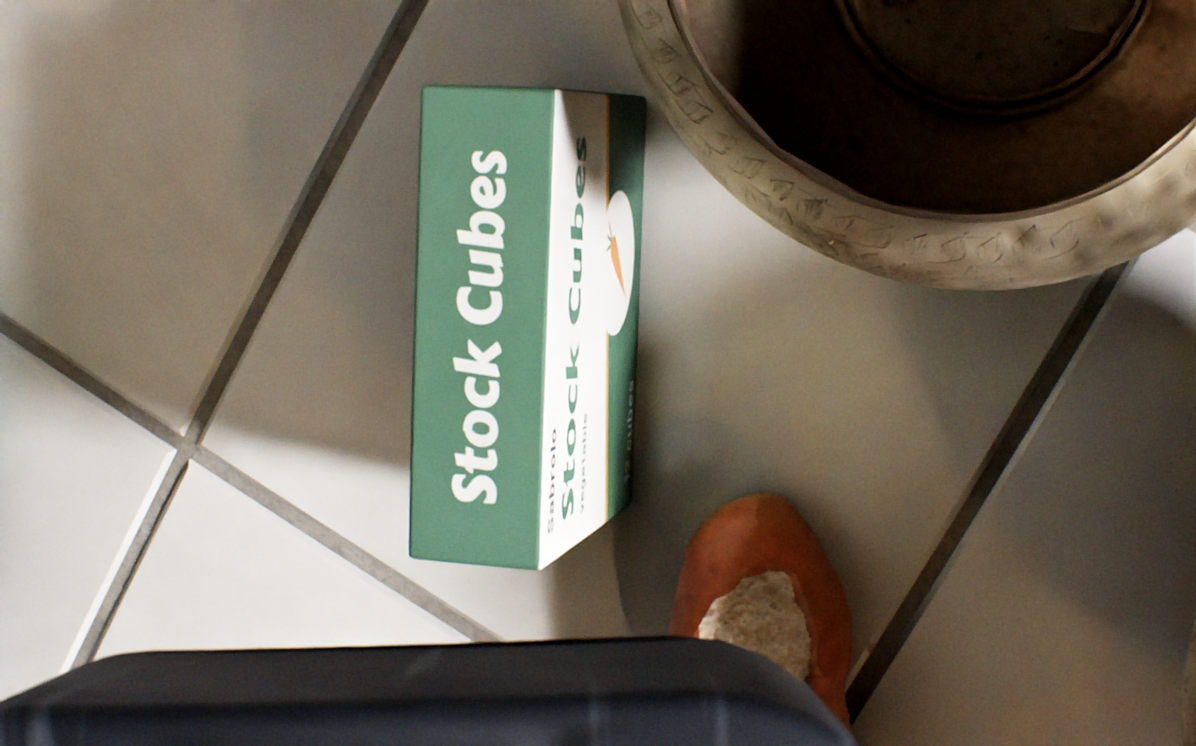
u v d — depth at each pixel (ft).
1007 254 1.102
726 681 0.290
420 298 1.230
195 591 1.543
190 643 1.548
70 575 1.568
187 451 1.538
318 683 0.297
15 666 1.589
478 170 1.214
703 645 0.342
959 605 1.407
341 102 1.479
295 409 1.509
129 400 1.544
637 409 1.448
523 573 1.479
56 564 1.570
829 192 1.106
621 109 1.352
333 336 1.496
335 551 1.516
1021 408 1.389
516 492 1.227
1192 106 1.220
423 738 0.273
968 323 1.388
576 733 0.274
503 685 0.288
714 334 1.430
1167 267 1.352
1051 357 1.380
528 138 1.205
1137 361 1.363
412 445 1.240
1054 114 1.283
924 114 1.301
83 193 1.535
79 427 1.554
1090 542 1.381
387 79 1.472
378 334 1.488
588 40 1.431
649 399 1.445
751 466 1.432
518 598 1.482
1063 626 1.391
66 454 1.559
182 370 1.528
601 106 1.301
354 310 1.491
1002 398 1.387
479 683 0.292
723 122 1.120
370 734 0.273
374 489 1.500
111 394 1.549
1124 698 1.385
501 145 1.209
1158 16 1.262
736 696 0.275
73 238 1.540
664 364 1.440
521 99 1.204
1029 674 1.400
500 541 1.232
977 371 1.389
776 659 1.371
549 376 1.221
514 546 1.230
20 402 1.564
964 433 1.395
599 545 1.464
